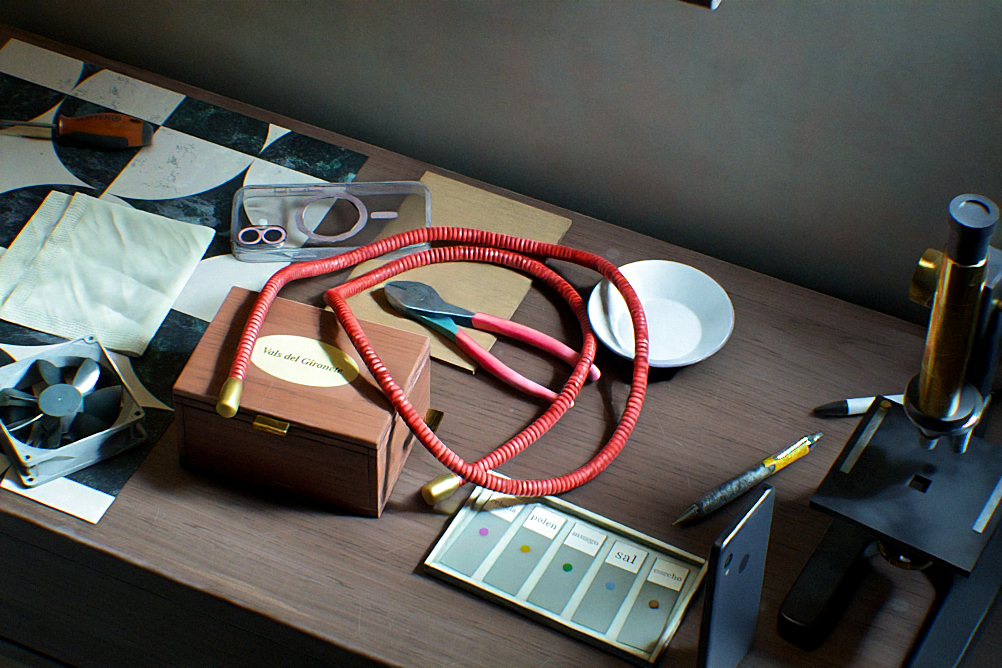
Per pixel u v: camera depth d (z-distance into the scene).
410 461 1.681
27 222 1.845
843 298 1.830
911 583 1.614
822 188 1.774
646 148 1.824
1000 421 1.723
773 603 1.598
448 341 1.760
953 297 1.415
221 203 1.866
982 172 1.704
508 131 1.874
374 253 1.795
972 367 1.550
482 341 1.761
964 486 1.535
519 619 1.583
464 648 1.565
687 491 1.667
